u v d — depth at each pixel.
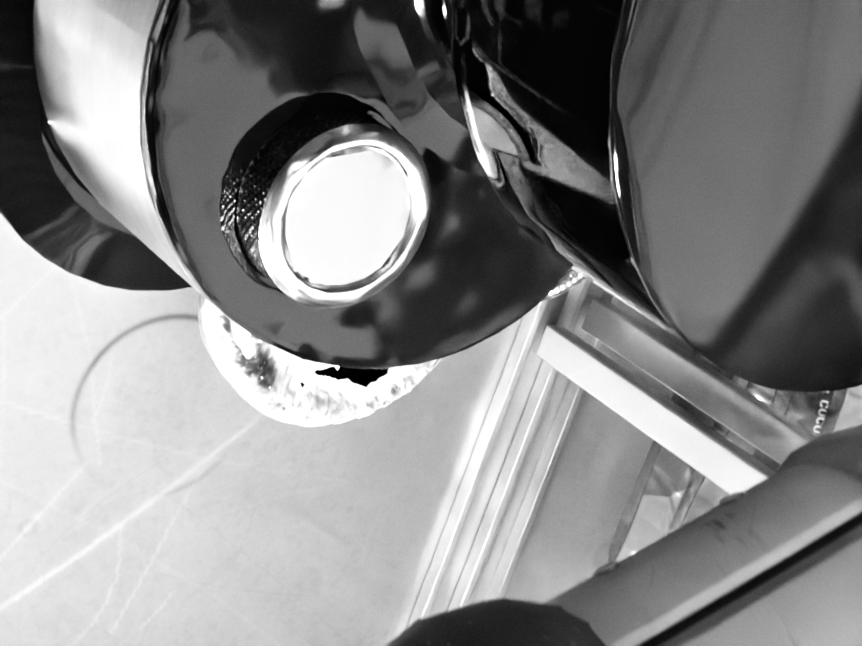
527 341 0.637
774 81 0.275
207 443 0.590
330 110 0.342
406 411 0.628
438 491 0.650
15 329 0.538
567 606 0.133
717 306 0.287
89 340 0.553
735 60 0.269
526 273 0.382
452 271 0.372
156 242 0.350
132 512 0.585
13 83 0.380
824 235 0.294
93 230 0.402
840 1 0.276
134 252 0.410
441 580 0.660
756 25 0.269
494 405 0.645
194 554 0.605
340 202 0.340
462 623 0.129
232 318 0.349
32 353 0.544
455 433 0.644
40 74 0.370
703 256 0.281
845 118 0.286
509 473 0.658
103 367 0.559
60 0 0.354
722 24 0.265
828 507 0.137
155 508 0.590
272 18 0.328
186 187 0.332
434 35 0.341
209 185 0.334
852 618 0.133
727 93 0.271
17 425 0.551
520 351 0.638
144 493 0.585
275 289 0.351
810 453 0.153
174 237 0.336
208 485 0.597
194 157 0.331
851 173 0.292
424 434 0.637
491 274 0.377
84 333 0.551
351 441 0.621
